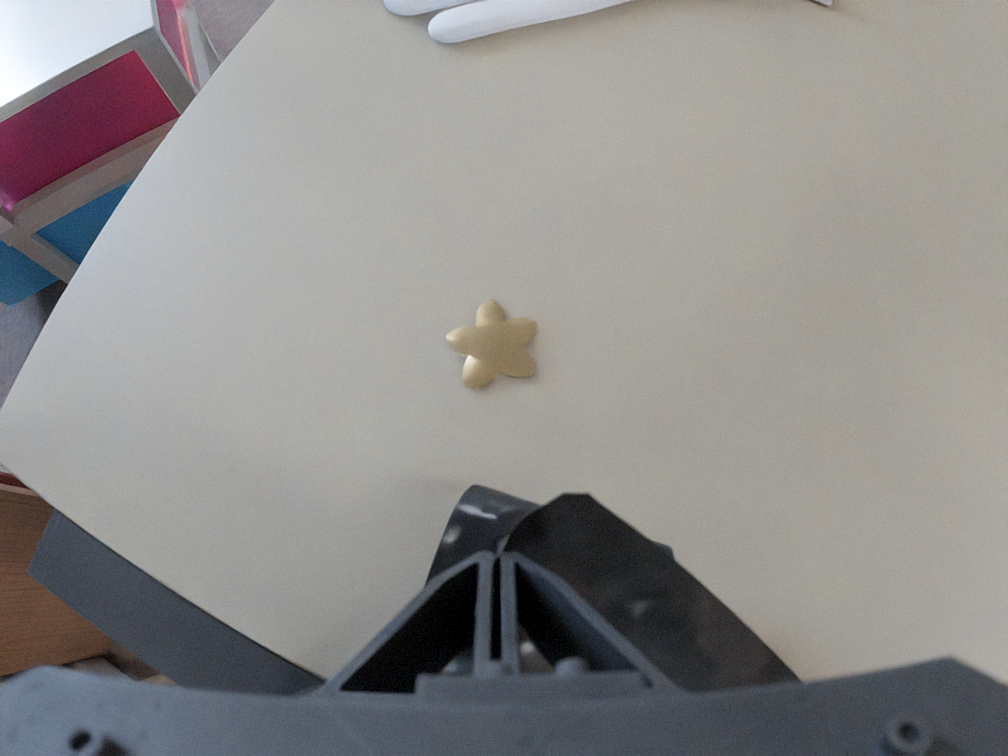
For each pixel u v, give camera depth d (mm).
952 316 225
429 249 235
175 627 202
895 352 221
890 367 220
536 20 262
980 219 237
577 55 259
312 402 220
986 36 269
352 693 88
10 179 742
